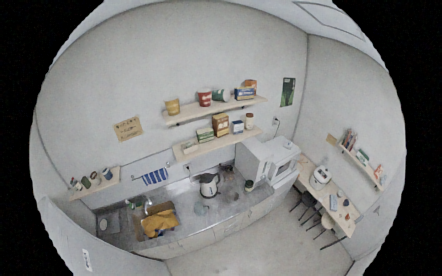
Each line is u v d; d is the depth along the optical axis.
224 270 1.267
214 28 0.629
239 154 1.339
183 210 1.156
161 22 0.462
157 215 1.205
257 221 1.811
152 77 0.687
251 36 0.756
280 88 1.223
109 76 0.520
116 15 0.243
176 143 1.072
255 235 1.642
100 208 0.976
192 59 0.731
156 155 1.036
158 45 0.568
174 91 0.819
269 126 1.495
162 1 0.336
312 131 1.533
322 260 1.029
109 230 0.879
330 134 1.260
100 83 0.506
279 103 1.349
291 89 1.302
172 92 0.817
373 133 0.626
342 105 0.956
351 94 0.776
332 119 1.165
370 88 0.478
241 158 1.328
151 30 0.473
